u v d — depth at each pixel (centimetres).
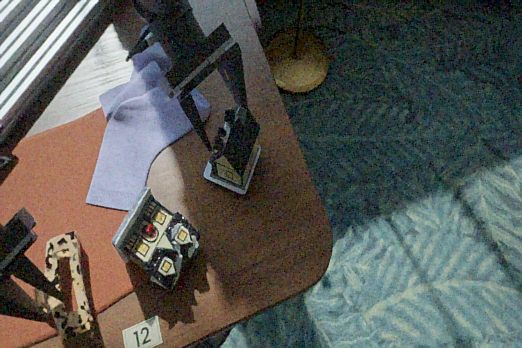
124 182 61.3
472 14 182.3
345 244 137.7
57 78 68.9
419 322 128.3
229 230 59.1
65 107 66.7
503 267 136.2
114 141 63.9
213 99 68.2
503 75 168.9
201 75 49.4
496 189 147.8
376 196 145.2
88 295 54.8
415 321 128.4
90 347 52.3
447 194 146.3
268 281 56.3
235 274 56.6
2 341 52.2
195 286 55.8
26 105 65.5
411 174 149.1
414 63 170.0
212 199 61.0
